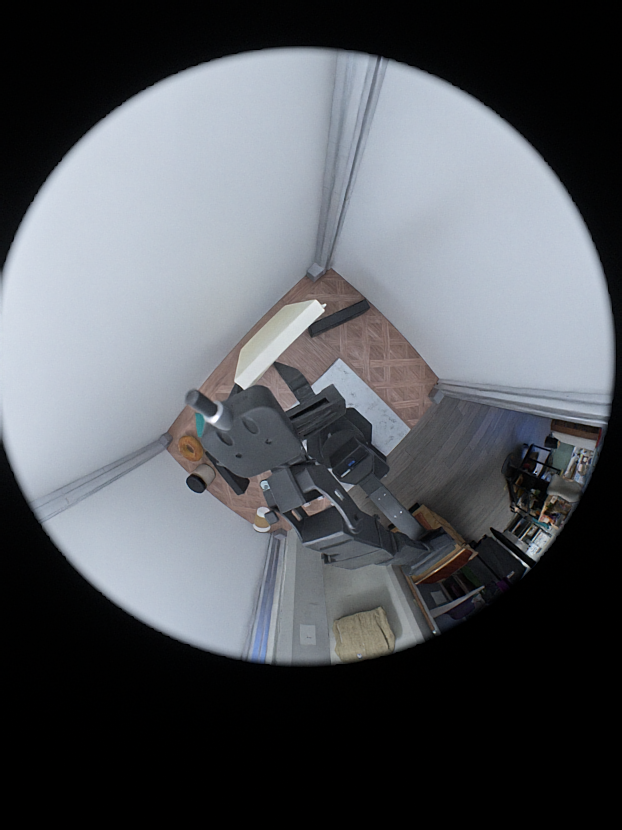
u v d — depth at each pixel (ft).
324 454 1.425
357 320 1.783
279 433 0.300
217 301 0.981
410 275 1.048
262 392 0.320
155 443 1.551
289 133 0.327
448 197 0.417
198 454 1.631
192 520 1.180
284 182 0.576
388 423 1.697
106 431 0.679
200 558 0.810
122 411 0.773
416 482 4.085
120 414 0.764
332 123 0.324
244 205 0.560
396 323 1.702
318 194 0.803
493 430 4.111
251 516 1.702
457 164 0.246
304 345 1.776
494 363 0.855
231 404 0.310
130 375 0.699
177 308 0.734
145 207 0.269
